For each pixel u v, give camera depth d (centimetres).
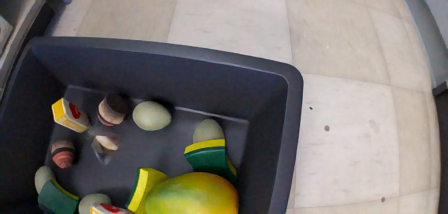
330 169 44.3
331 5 58.4
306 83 50.3
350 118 47.7
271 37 54.1
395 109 48.2
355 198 42.0
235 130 46.2
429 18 48.6
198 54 33.1
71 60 39.0
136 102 48.2
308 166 44.7
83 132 46.2
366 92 49.7
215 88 38.8
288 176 27.8
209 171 38.9
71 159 41.0
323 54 52.8
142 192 36.1
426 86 50.5
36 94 40.0
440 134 44.7
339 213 41.2
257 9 57.0
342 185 43.1
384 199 41.4
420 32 55.7
